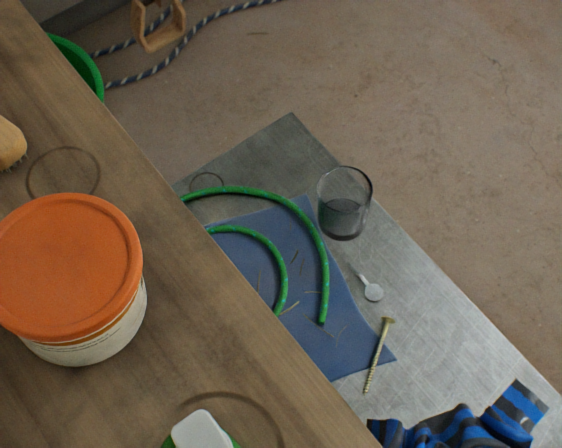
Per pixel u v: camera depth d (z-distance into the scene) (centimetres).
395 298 129.2
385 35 272.7
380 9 278.1
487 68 265.2
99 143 72.9
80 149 72.6
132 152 72.3
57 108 74.8
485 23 274.1
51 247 59.6
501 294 227.9
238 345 63.7
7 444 60.4
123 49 272.4
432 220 239.4
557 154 249.1
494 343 125.3
